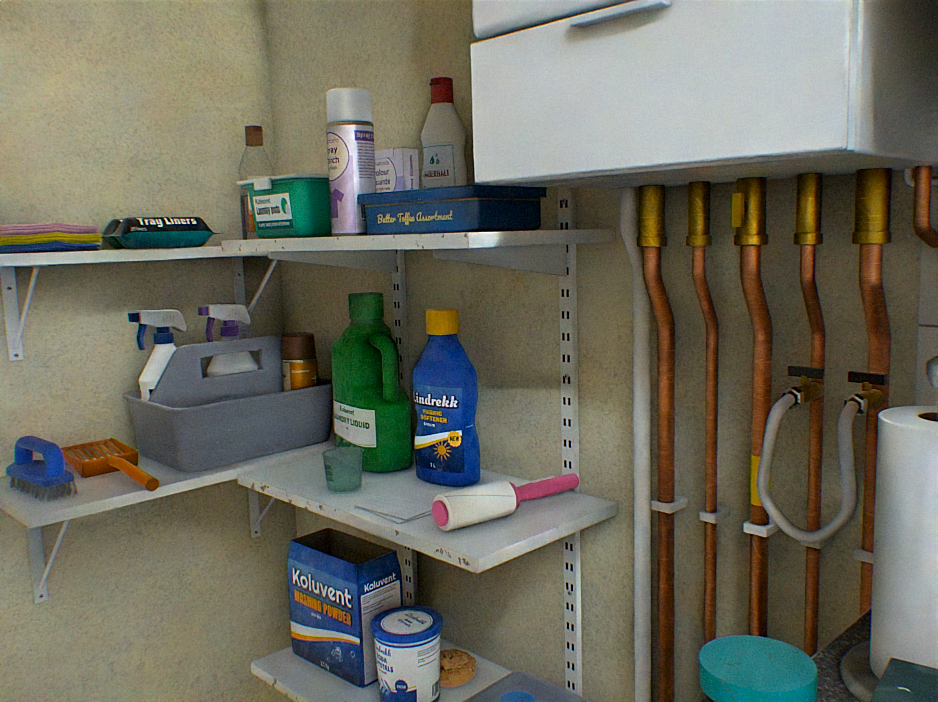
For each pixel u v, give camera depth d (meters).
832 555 0.982
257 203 1.299
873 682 0.712
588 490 1.234
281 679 1.372
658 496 1.098
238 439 1.447
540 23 0.829
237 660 1.755
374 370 1.389
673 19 0.716
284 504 1.807
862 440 0.942
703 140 0.709
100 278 1.502
